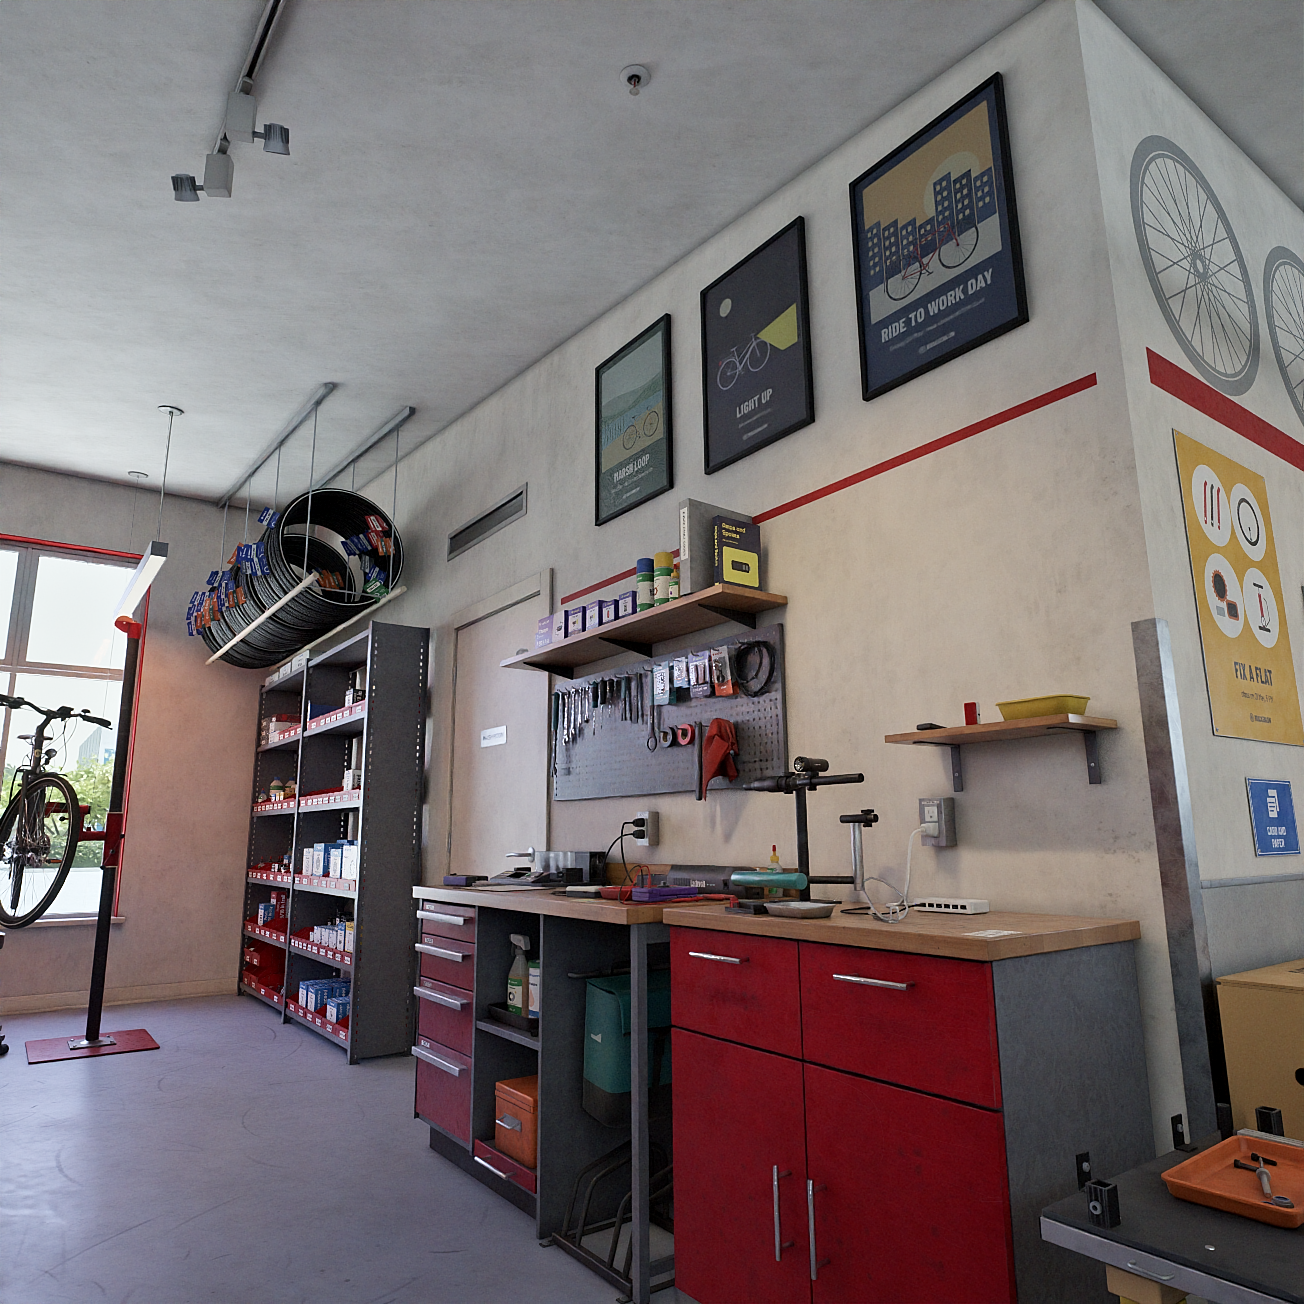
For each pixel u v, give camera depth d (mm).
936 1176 1515
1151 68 2364
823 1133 1722
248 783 6692
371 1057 4491
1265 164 2746
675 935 2152
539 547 4076
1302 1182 1114
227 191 2794
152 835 6271
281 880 5716
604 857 3310
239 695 6759
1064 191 2111
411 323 3972
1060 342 2078
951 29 2306
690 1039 2066
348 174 2977
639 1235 2088
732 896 2443
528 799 3908
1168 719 1794
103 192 3117
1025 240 2183
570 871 3220
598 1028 2497
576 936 2651
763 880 2199
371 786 4646
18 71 2568
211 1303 2101
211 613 5915
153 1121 3476
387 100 2636
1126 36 2298
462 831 4415
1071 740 1954
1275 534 2314
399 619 5459
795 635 2682
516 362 4315
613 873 3283
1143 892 1798
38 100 2682
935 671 2262
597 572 3642
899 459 2430
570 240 3303
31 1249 2380
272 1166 2992
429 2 2288
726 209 3086
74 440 5626
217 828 6519
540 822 3761
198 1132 3344
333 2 2298
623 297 3686
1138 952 1793
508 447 4461
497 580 4397
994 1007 1485
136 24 2388
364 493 6315
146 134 2816
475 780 4358
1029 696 2046
